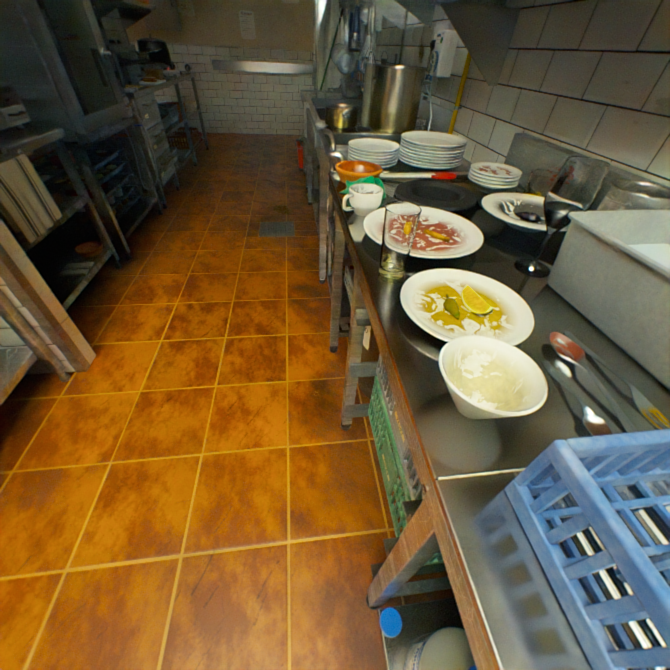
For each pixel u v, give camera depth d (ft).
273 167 13.279
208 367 5.060
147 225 8.734
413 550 1.554
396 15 6.884
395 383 1.437
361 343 3.191
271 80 16.390
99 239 6.985
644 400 1.311
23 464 3.812
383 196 2.983
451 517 0.964
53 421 4.247
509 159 3.640
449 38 4.839
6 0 4.492
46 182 6.404
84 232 7.197
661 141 2.287
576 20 2.896
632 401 1.323
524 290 1.916
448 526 0.964
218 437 4.178
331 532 3.419
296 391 4.785
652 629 0.792
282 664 2.678
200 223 8.972
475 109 4.543
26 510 3.450
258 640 2.779
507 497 1.014
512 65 3.757
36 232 4.477
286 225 9.120
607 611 0.695
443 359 1.188
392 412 2.878
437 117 5.578
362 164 3.439
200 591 3.008
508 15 3.586
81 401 4.495
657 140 2.305
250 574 3.120
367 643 2.794
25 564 3.103
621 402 1.317
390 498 3.132
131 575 3.075
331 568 3.184
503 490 1.030
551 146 3.067
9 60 4.902
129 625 2.815
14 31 4.703
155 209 9.558
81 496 3.578
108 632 2.776
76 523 3.379
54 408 4.393
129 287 6.571
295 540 3.354
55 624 2.800
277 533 3.390
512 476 1.066
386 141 4.362
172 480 3.748
